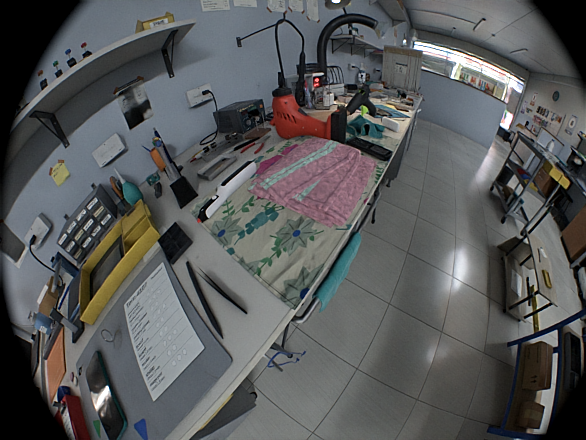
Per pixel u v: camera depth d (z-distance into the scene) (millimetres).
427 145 2142
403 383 585
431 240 1106
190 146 642
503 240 974
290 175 316
